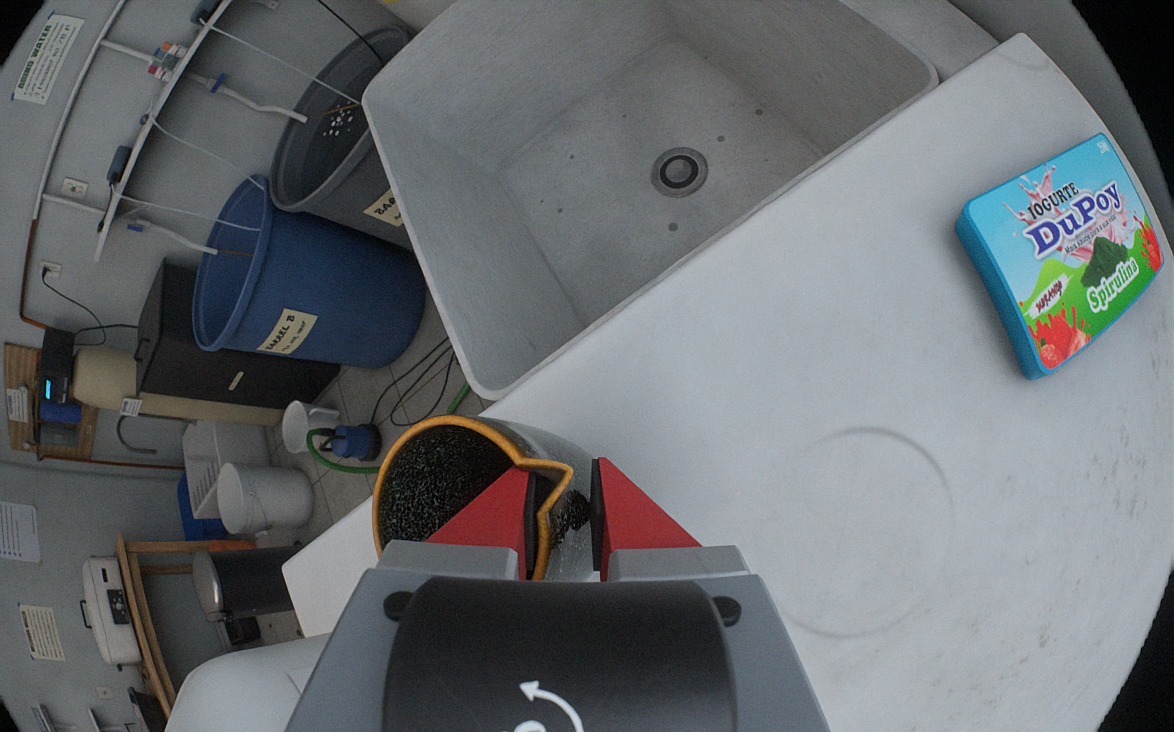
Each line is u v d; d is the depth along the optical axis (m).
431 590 0.053
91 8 0.384
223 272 1.389
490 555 0.093
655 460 0.208
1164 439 0.063
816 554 0.168
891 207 0.166
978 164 0.141
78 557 1.592
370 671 0.056
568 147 0.771
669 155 0.675
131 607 1.453
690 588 0.054
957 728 0.113
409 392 1.648
